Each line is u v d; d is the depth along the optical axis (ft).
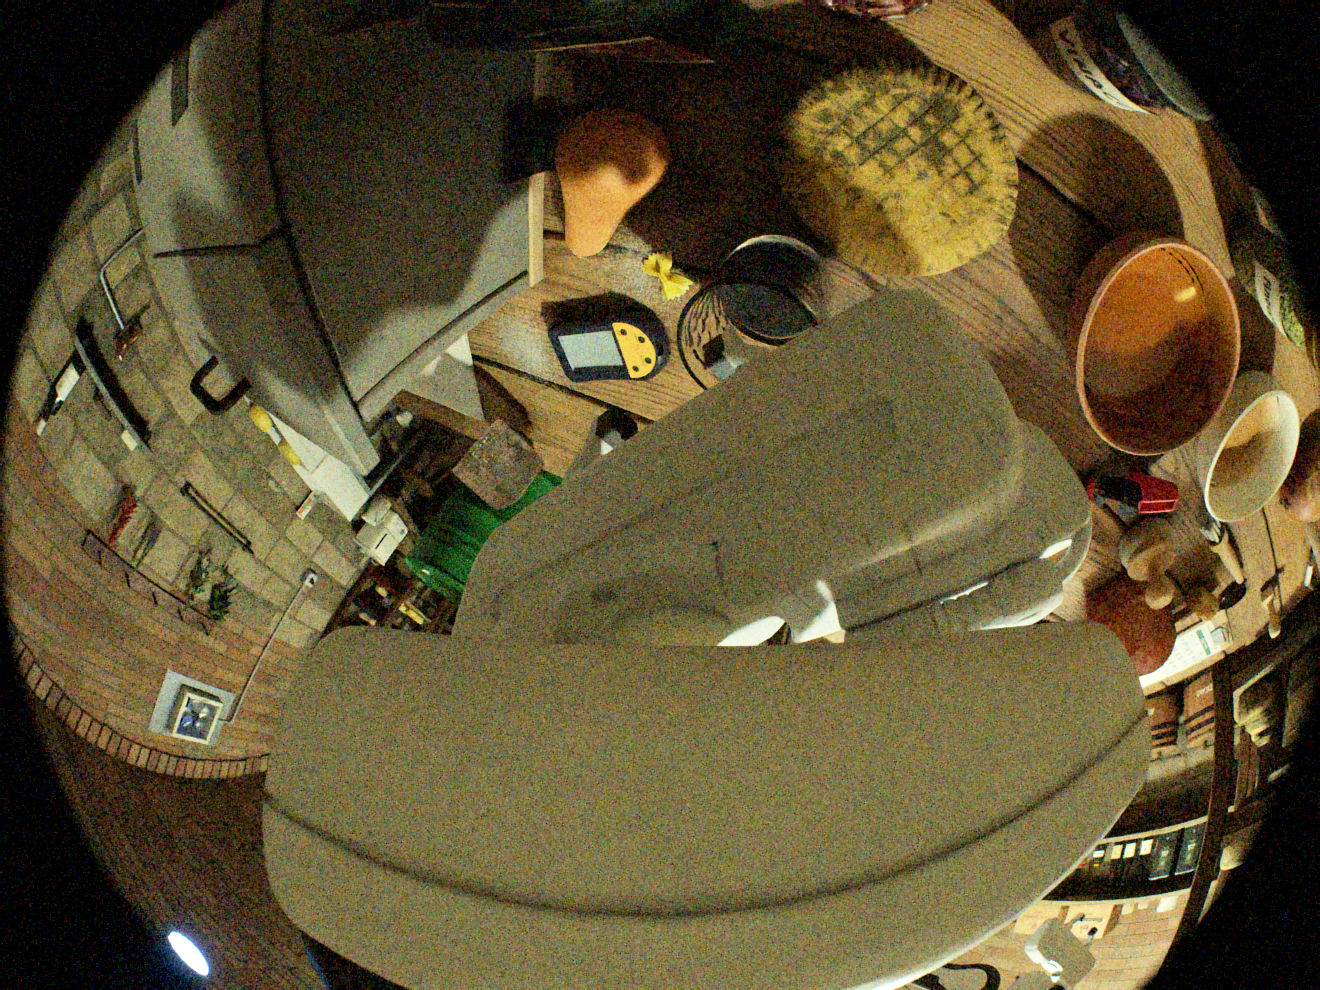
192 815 1.781
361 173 0.352
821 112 0.373
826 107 0.364
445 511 5.037
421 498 8.568
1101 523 0.818
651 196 0.741
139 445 1.696
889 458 0.228
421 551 4.618
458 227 0.619
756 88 0.480
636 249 0.859
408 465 7.831
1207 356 0.263
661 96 0.541
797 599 0.248
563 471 1.760
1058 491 0.178
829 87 0.336
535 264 0.933
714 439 0.348
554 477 5.652
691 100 0.536
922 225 0.449
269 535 4.562
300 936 1.602
